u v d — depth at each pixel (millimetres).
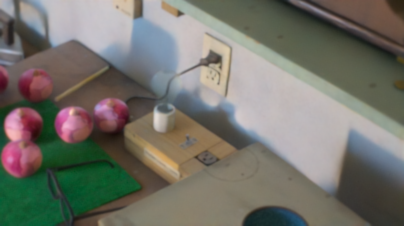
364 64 1025
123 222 1229
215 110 1717
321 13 1085
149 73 1836
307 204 1289
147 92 1841
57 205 1526
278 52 1032
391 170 1424
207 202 1278
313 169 1569
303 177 1341
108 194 1560
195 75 1720
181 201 1275
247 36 1058
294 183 1327
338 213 1277
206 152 1590
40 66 1894
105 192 1564
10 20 1983
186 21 1673
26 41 2160
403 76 1010
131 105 1798
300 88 1511
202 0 1125
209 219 1248
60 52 1946
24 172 1537
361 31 1052
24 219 1489
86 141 1682
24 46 2140
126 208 1254
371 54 1045
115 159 1650
